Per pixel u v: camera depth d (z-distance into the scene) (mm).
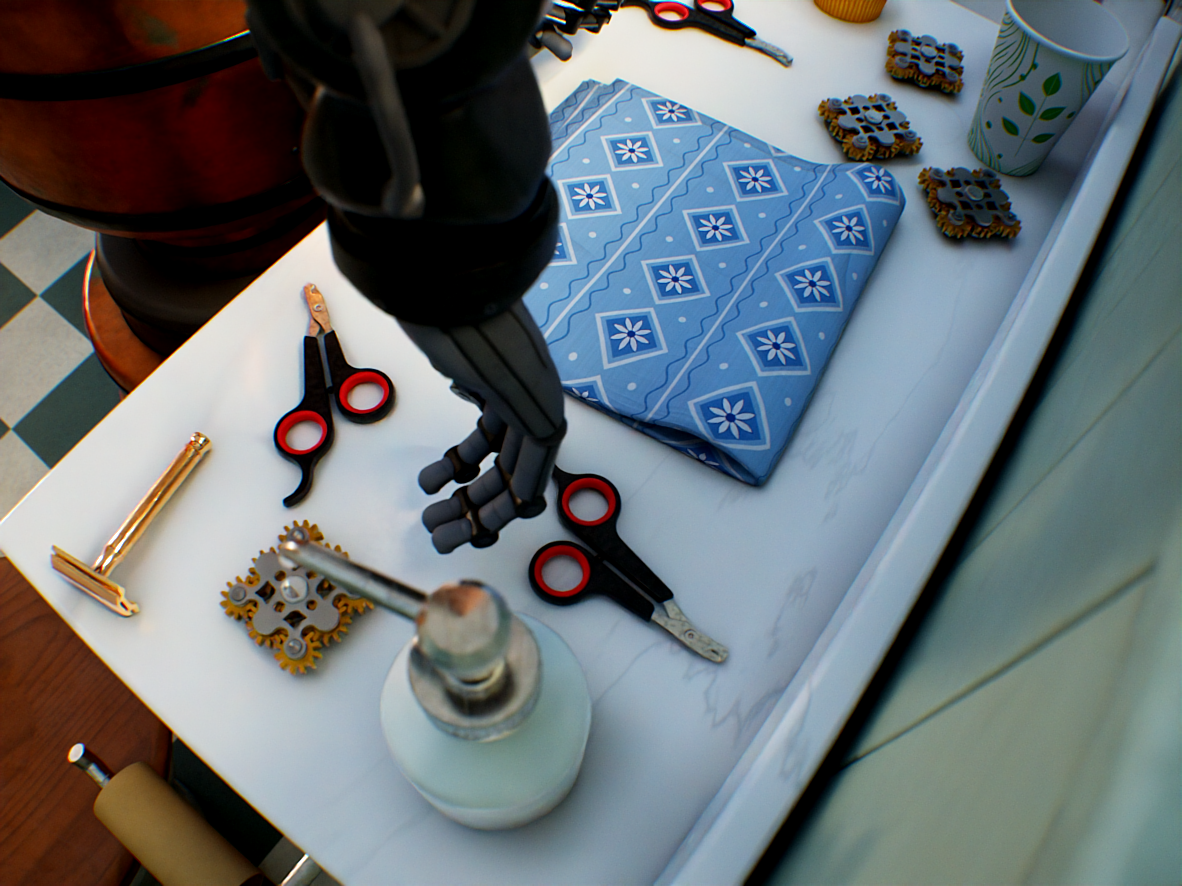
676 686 382
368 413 434
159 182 564
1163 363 206
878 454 442
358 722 368
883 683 337
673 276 482
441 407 446
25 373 1388
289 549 236
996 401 369
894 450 443
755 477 422
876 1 607
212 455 428
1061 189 547
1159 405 190
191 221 606
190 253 736
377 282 232
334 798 352
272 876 1038
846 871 207
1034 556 229
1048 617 184
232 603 377
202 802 1078
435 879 338
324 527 412
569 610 397
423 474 369
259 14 174
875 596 324
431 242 230
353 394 447
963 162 553
